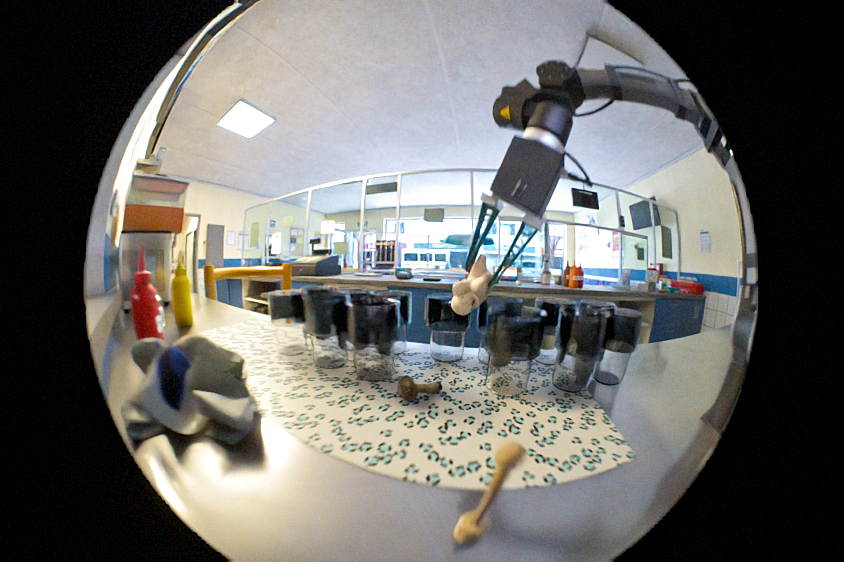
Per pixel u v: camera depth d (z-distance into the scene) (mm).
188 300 348
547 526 52
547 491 88
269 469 97
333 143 2373
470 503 94
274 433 144
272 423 157
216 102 766
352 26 583
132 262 216
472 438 173
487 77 1173
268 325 483
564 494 77
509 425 187
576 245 4876
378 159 3014
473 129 2093
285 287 1510
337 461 133
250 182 3052
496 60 936
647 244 1422
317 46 704
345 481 111
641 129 914
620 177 2164
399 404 235
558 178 213
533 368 318
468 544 55
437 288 1462
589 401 194
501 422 194
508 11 374
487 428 187
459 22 586
